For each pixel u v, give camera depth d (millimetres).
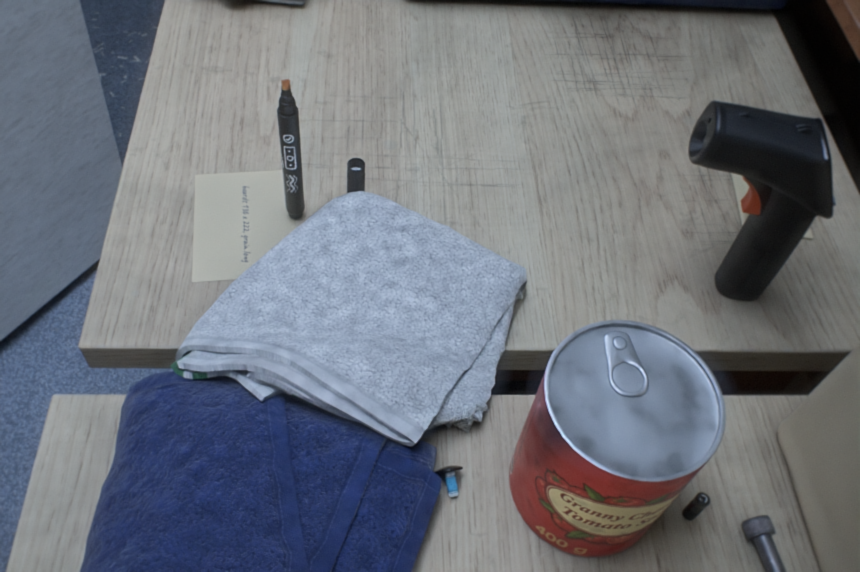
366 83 699
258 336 478
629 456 369
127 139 1802
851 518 423
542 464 403
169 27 726
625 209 632
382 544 424
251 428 444
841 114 1177
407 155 651
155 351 535
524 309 569
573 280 587
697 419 382
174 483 425
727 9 801
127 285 558
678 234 620
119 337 534
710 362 572
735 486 479
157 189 612
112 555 402
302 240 544
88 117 1361
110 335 534
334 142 654
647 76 731
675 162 667
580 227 618
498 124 680
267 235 592
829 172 468
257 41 723
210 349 477
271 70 701
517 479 449
